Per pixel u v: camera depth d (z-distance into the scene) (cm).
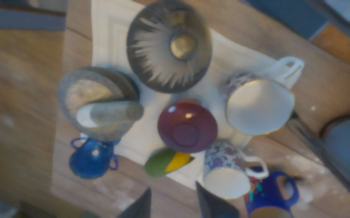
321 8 25.9
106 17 28.5
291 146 32.9
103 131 30.6
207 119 24.7
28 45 126.2
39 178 224.3
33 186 239.8
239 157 30.0
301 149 32.8
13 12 48.3
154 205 53.8
